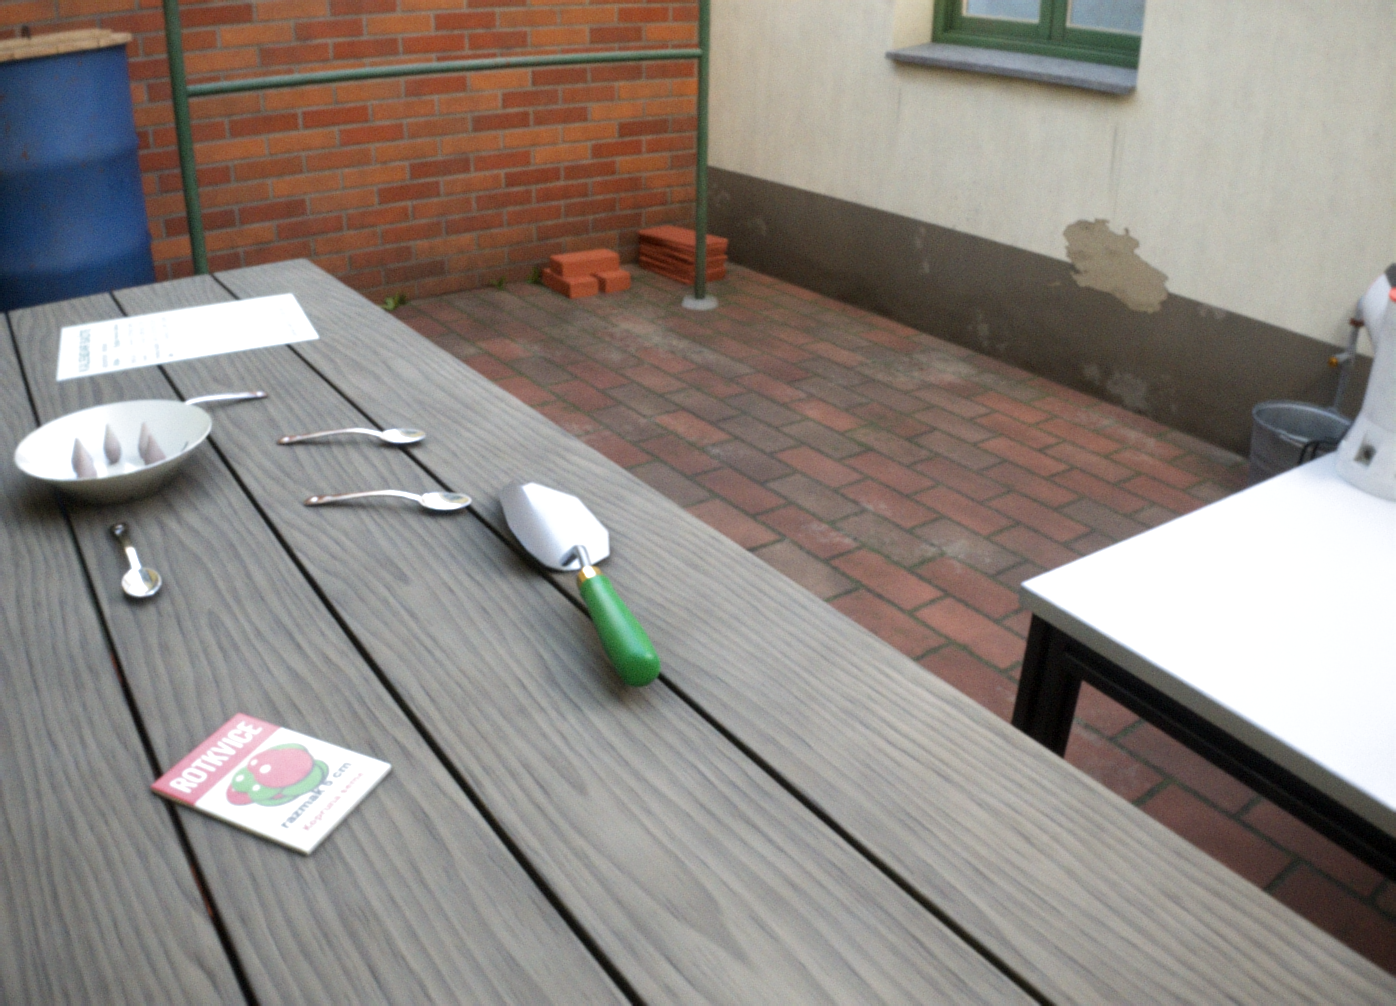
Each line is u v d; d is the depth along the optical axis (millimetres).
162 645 702
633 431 3120
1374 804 704
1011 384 3504
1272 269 2797
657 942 495
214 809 559
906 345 3833
